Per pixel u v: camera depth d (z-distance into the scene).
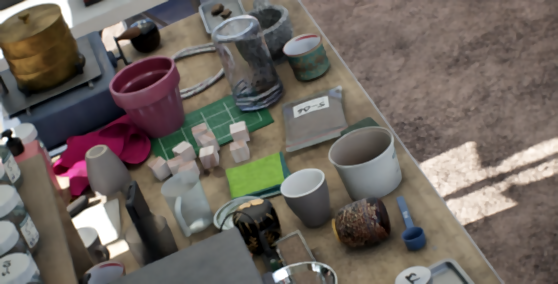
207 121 3.248
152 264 2.179
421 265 2.611
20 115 3.363
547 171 4.126
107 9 4.039
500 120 4.399
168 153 3.194
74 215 3.112
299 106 3.117
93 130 3.373
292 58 3.224
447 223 2.682
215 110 3.274
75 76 3.400
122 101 3.197
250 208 2.776
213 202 2.989
